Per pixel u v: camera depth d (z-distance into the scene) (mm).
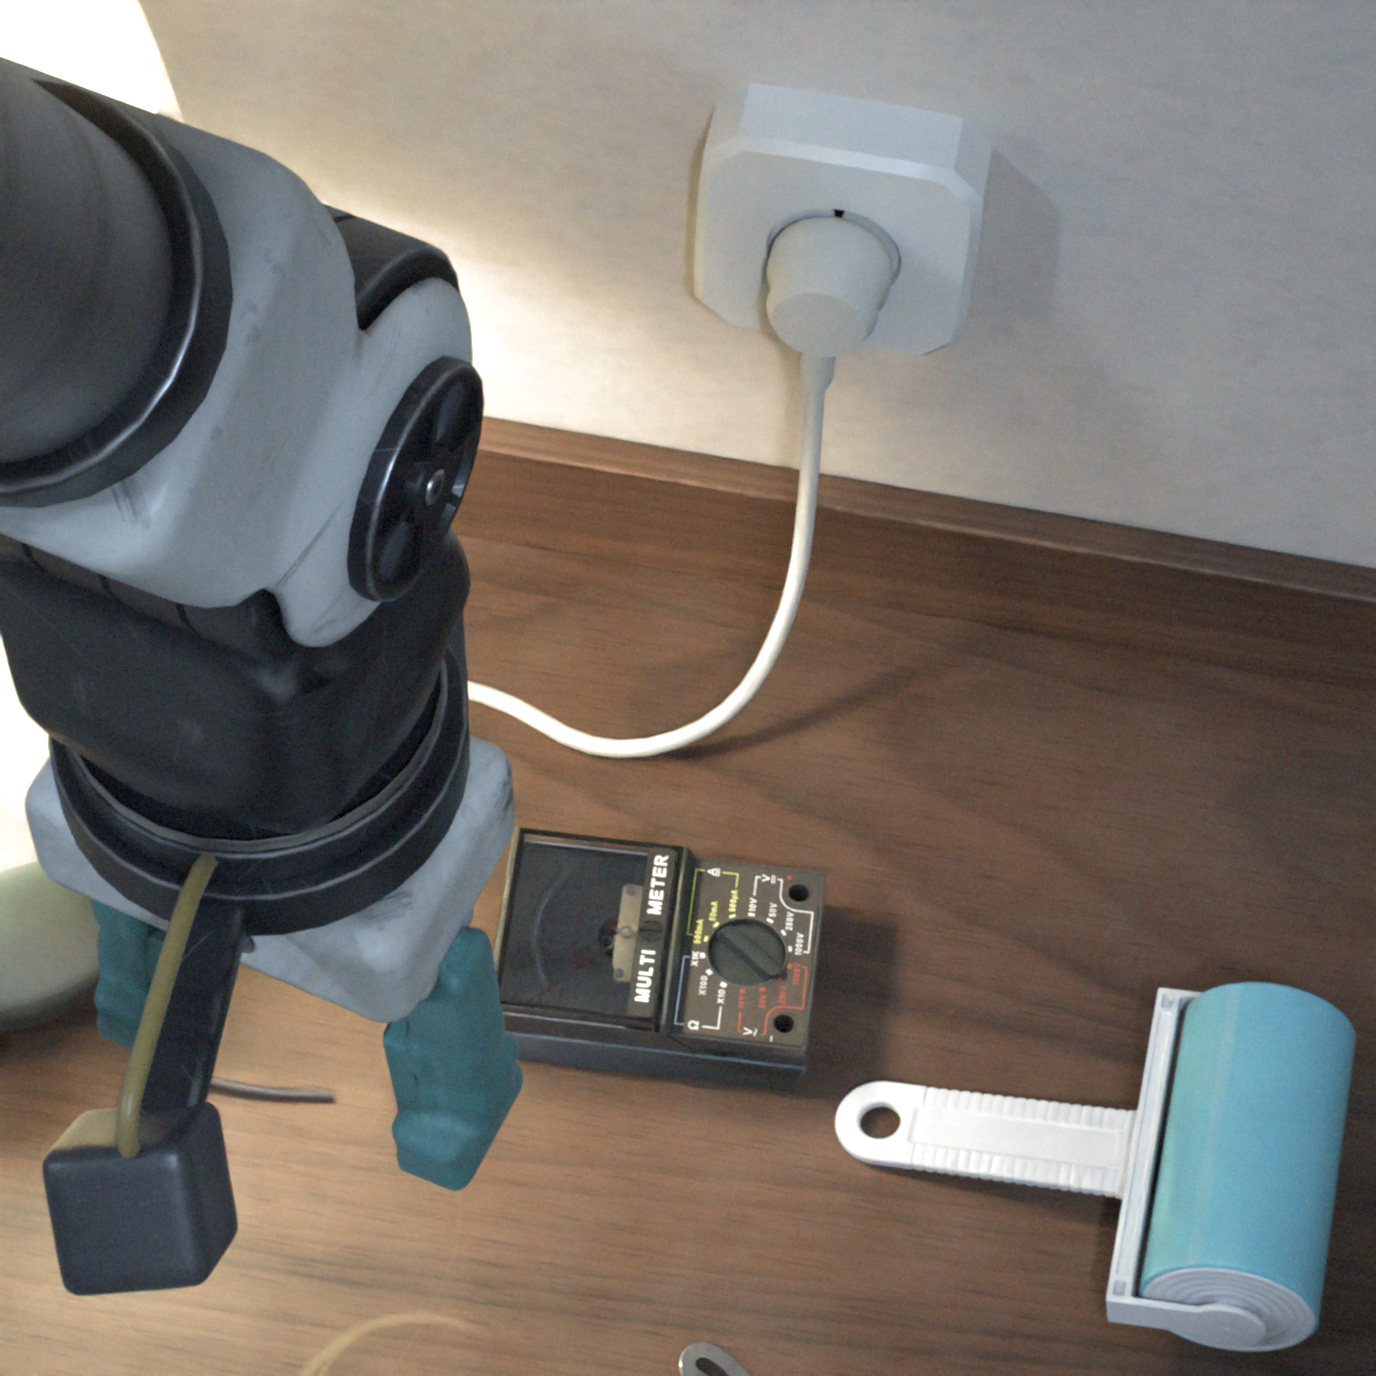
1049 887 1159
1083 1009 1134
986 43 1021
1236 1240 1032
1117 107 1032
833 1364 1062
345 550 507
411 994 610
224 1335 1061
